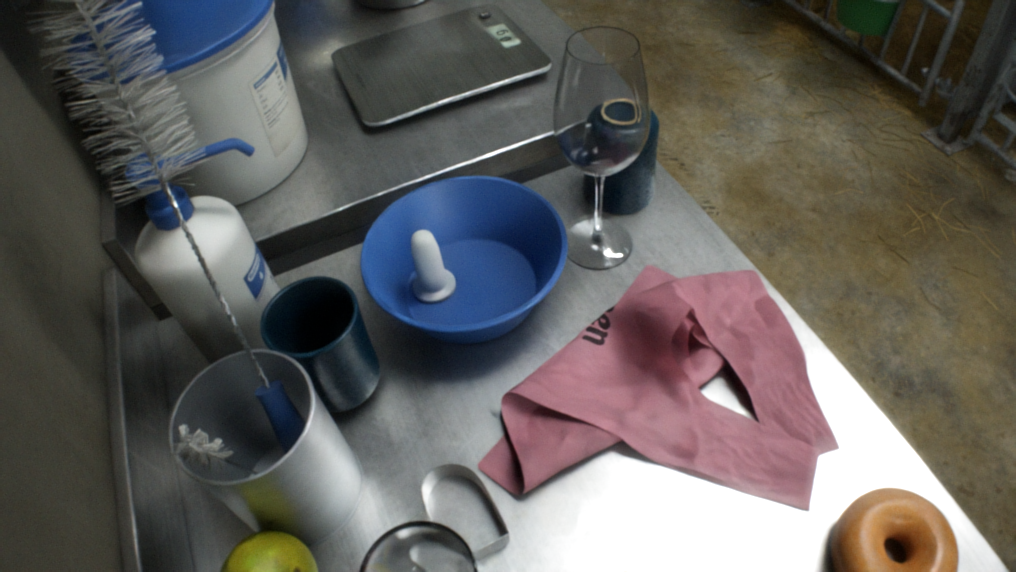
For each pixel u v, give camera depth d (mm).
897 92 2196
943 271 1689
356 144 779
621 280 642
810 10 2497
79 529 376
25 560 308
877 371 1521
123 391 501
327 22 979
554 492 514
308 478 441
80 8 334
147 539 435
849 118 2124
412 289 652
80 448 421
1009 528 1241
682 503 499
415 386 586
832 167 1978
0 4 529
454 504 515
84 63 594
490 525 502
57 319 460
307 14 1004
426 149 761
